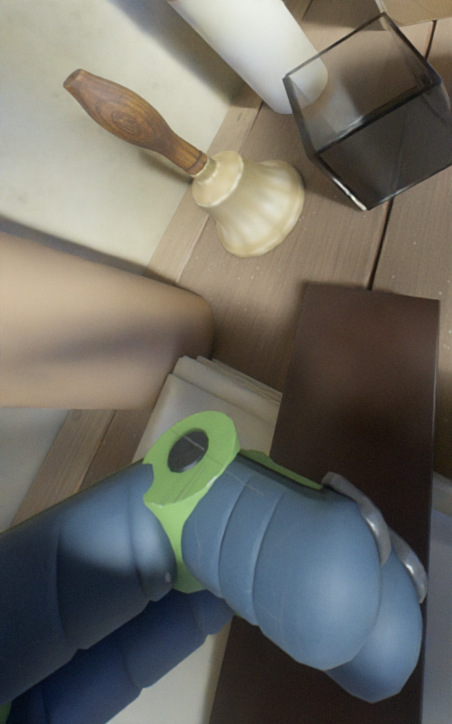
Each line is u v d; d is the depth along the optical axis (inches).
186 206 13.29
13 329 6.20
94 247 11.31
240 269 10.65
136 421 9.49
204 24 10.43
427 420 5.59
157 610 2.06
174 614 2.06
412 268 8.42
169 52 13.41
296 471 6.00
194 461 2.10
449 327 7.43
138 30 12.45
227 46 11.04
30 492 9.74
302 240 10.22
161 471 2.10
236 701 4.88
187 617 2.08
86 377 7.22
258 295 9.89
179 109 13.75
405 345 6.29
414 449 5.47
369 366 6.37
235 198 9.77
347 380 6.40
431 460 5.33
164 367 8.51
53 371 6.74
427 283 8.09
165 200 13.29
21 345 6.29
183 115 13.90
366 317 6.84
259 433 6.84
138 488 2.01
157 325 8.49
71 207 10.79
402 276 8.42
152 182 12.87
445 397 6.84
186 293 10.16
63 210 10.62
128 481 2.06
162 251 12.56
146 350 8.14
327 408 6.30
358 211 9.91
